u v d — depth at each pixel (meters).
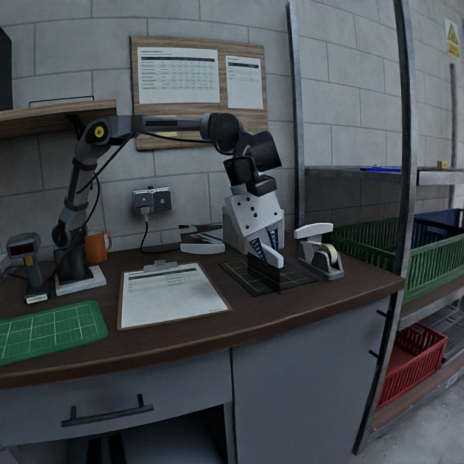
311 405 0.672
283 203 1.226
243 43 0.988
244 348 0.543
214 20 0.938
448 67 1.463
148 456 0.710
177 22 0.896
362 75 1.227
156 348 0.450
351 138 1.282
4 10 0.670
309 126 1.186
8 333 0.470
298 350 0.598
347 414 0.756
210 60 0.963
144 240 1.052
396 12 0.561
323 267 0.691
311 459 0.761
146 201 0.940
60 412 0.436
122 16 0.824
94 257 0.867
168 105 0.955
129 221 1.016
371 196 1.410
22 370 0.375
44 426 0.430
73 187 0.630
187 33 0.919
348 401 0.736
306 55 1.102
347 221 1.384
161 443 0.759
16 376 0.367
